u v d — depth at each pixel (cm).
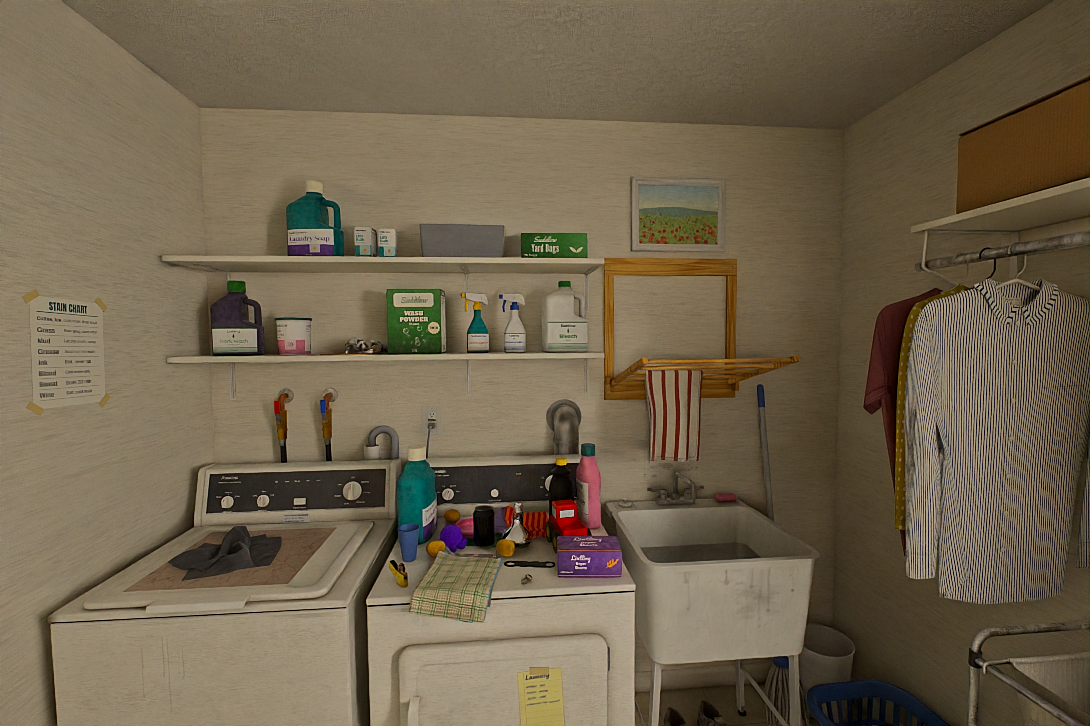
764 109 189.7
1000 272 143.7
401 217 193.2
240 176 186.9
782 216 207.5
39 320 118.9
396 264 172.5
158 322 160.7
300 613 118.7
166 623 115.9
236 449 192.0
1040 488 116.6
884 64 158.7
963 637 156.7
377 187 191.7
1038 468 116.4
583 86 171.5
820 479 215.4
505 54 151.9
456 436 199.7
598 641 123.0
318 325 192.4
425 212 193.9
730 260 204.6
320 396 193.9
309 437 194.3
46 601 119.8
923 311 110.7
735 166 204.5
